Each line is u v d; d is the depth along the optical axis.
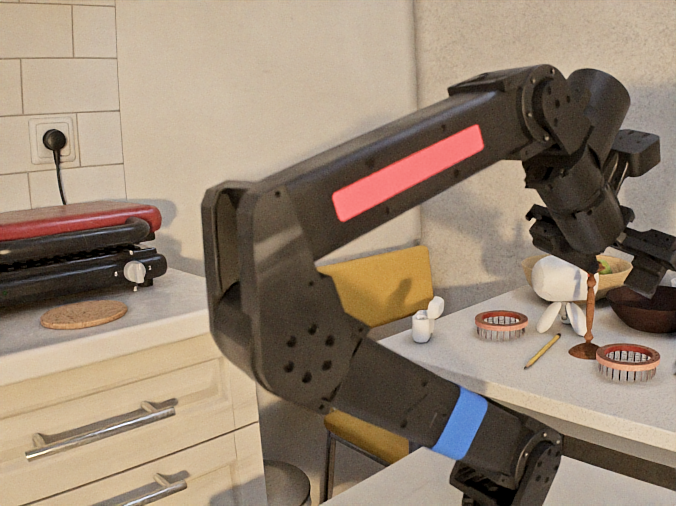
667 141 1.128
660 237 0.468
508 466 0.439
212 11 1.166
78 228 0.668
